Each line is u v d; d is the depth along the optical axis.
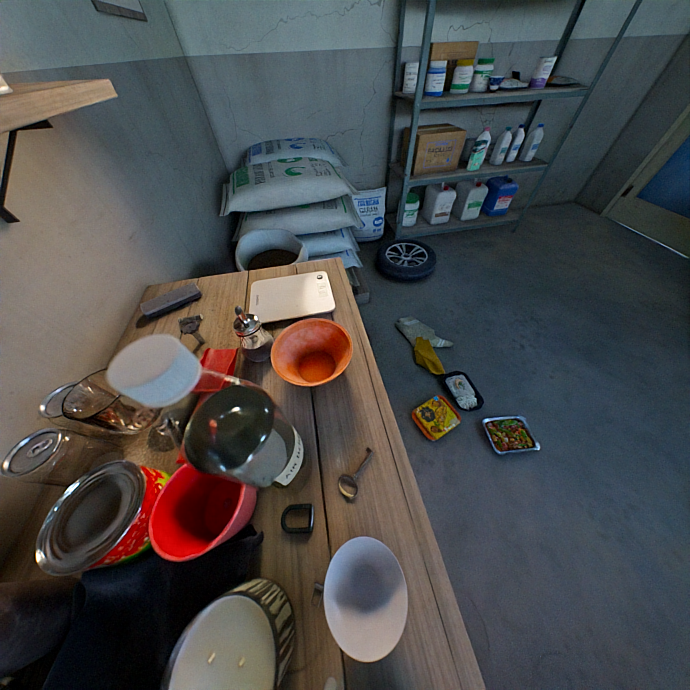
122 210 0.655
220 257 1.319
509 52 1.611
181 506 0.309
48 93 0.289
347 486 0.365
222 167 1.667
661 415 1.153
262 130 1.648
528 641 0.732
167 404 0.129
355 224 1.249
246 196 1.061
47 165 0.476
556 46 1.638
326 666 0.260
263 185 1.070
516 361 1.367
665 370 1.305
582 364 1.343
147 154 0.818
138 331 0.581
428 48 1.226
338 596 0.265
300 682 0.254
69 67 0.570
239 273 0.719
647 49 1.756
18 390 0.370
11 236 0.397
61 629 0.269
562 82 1.514
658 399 1.203
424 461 1.054
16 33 0.464
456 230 2.123
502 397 1.232
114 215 0.624
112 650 0.261
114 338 0.557
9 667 0.231
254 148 1.478
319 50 1.427
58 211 0.482
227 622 0.231
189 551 0.263
